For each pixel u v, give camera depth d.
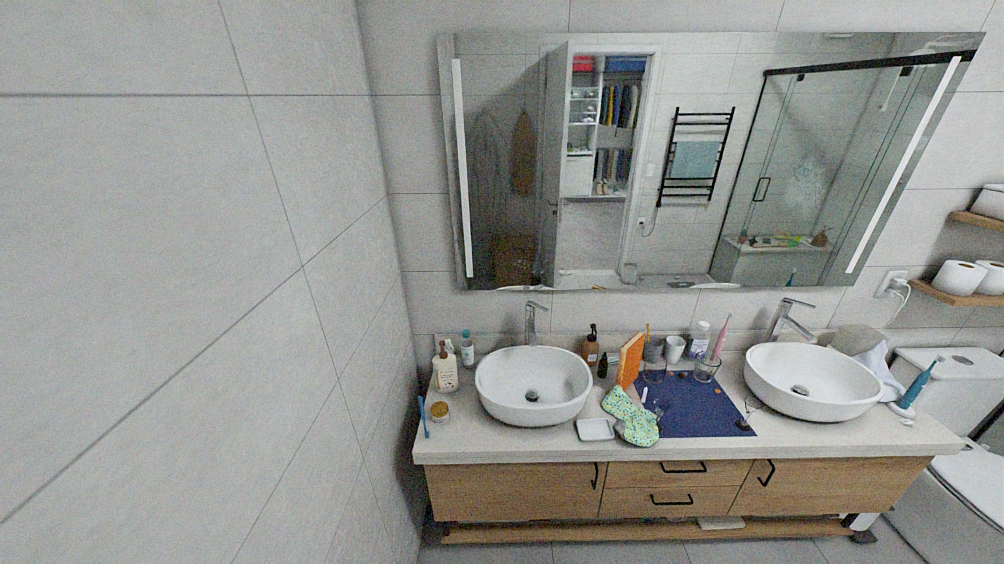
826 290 1.442
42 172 0.311
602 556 1.570
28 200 0.301
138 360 0.390
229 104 0.523
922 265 1.394
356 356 0.955
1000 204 1.187
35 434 0.304
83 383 0.339
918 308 1.492
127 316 0.379
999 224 1.161
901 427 1.203
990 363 1.484
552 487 1.267
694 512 1.357
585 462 1.202
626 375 1.310
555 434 1.185
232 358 0.523
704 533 1.508
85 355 0.341
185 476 0.445
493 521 1.545
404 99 1.089
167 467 0.421
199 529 0.464
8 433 0.288
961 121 1.145
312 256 0.743
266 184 0.603
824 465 1.231
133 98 0.388
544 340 1.515
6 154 0.288
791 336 1.526
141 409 0.392
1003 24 1.022
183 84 0.449
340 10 0.885
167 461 0.422
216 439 0.493
